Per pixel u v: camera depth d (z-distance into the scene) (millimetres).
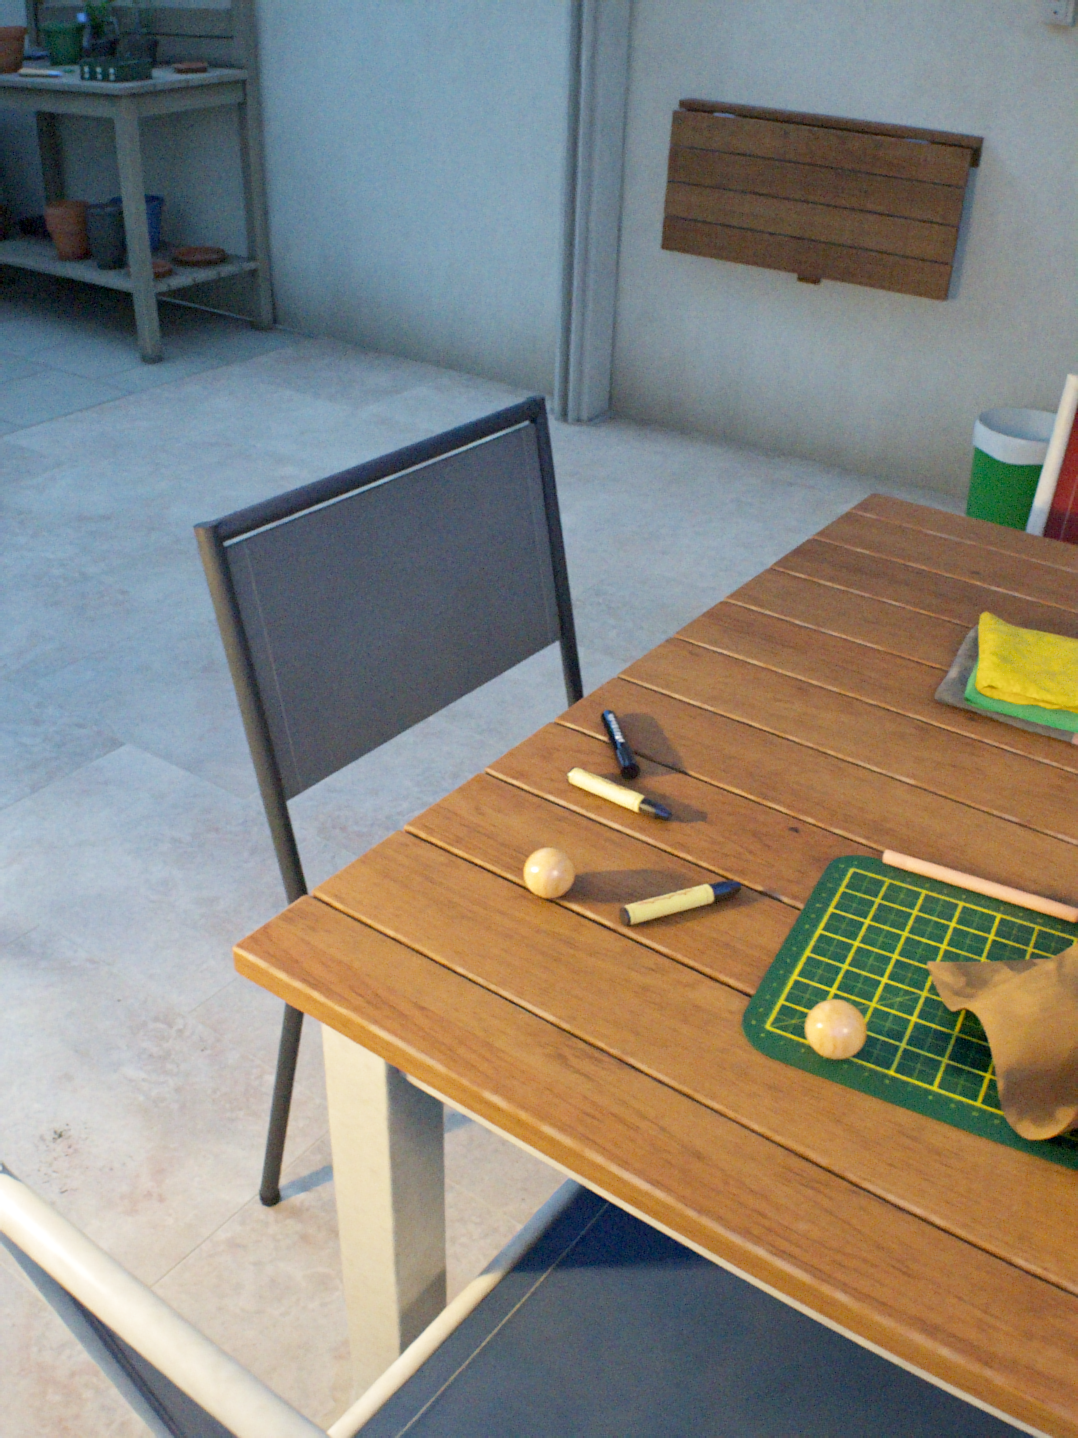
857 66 3195
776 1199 707
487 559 1460
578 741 1084
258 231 4509
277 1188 1574
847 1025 772
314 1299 1479
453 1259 1528
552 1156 751
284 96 4282
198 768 2364
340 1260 1523
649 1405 920
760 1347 959
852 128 3211
